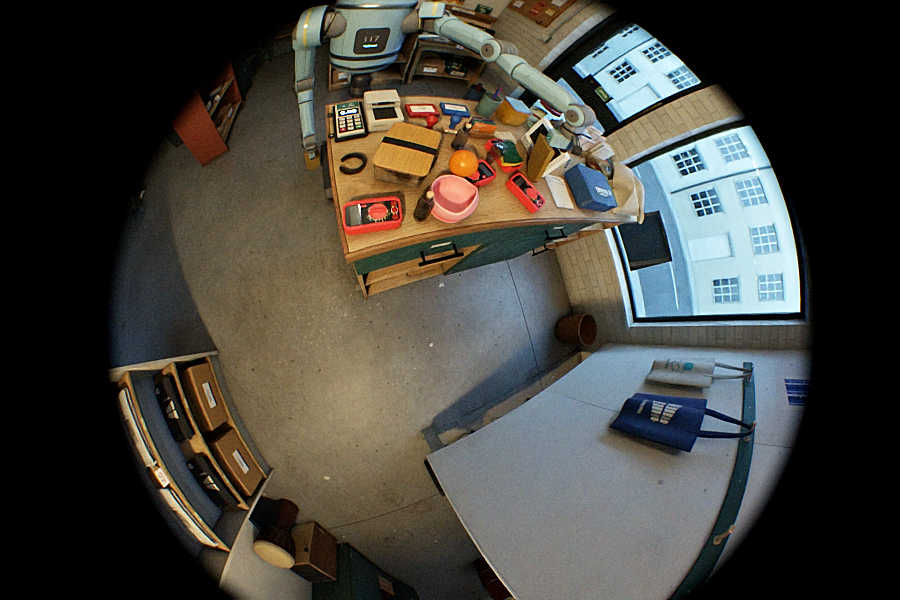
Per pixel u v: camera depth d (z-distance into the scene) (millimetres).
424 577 1304
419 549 1318
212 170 617
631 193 719
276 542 495
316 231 1121
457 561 1460
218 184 695
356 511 1154
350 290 1223
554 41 507
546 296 1794
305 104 468
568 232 990
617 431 711
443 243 612
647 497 352
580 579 217
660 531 214
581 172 619
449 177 462
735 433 230
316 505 1034
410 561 1271
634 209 783
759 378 278
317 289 1141
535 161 547
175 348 605
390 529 1240
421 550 1324
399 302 1340
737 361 483
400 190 465
